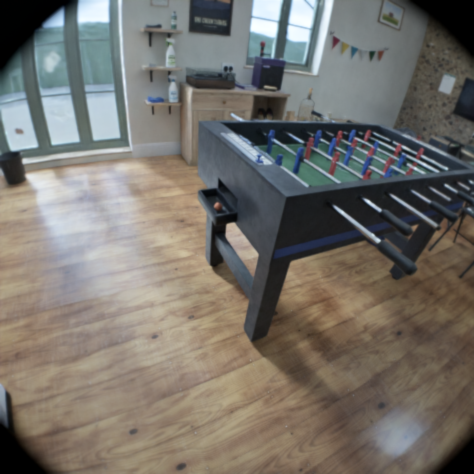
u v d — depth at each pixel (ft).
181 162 9.875
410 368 4.311
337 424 3.526
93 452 2.885
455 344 4.774
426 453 3.197
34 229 5.974
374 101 13.322
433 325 5.114
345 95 12.290
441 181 3.634
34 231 5.919
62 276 5.002
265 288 3.452
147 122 9.235
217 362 4.091
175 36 7.861
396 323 5.074
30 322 4.124
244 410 3.575
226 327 4.603
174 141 10.136
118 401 3.436
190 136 8.920
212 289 5.237
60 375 3.559
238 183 3.201
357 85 12.205
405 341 4.753
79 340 4.042
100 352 3.947
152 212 7.082
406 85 13.566
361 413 3.668
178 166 9.566
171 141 10.082
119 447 2.994
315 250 3.172
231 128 4.208
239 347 4.336
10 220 6.122
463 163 4.386
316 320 4.942
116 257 5.607
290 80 10.615
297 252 3.014
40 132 8.141
